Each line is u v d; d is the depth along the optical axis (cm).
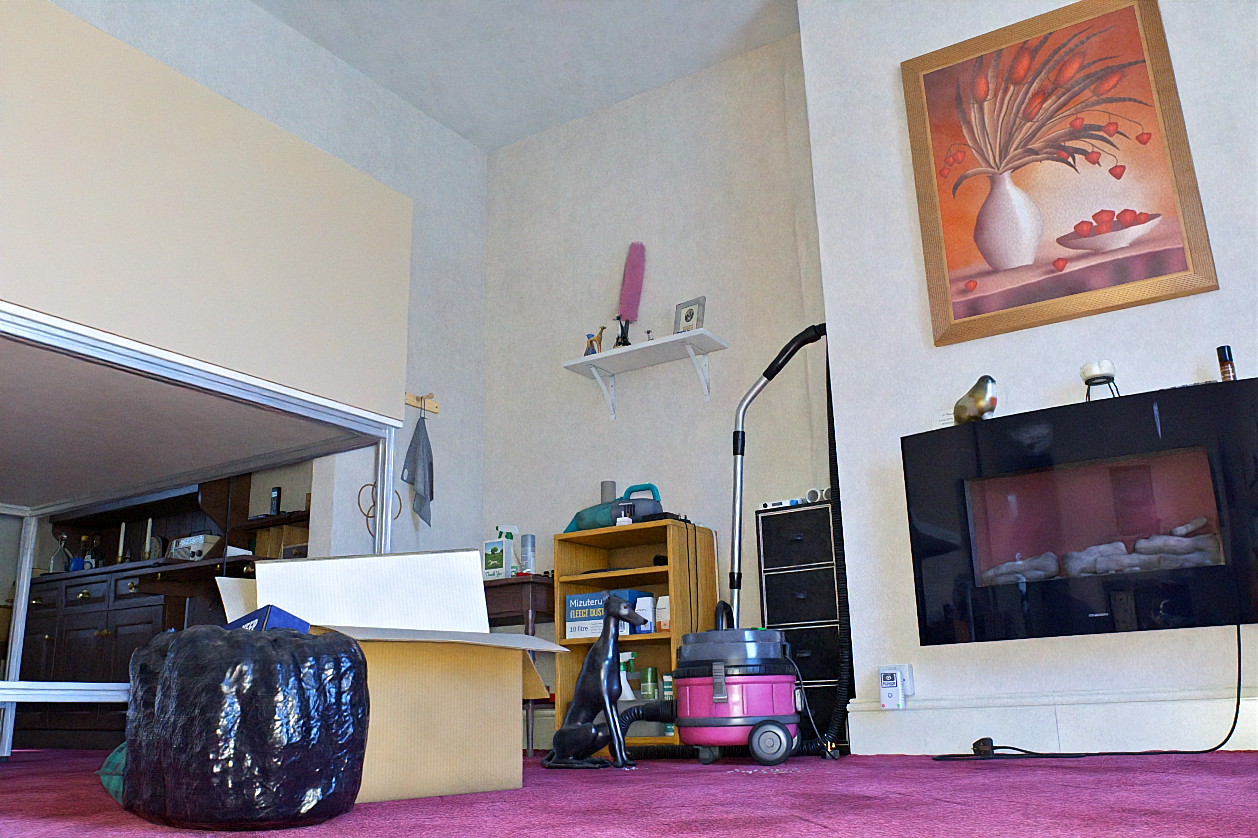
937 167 307.6
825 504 311.0
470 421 430.7
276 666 139.2
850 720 285.5
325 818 140.9
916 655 281.5
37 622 516.6
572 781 221.9
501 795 189.9
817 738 293.1
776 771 230.9
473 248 452.2
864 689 287.3
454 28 384.5
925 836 116.7
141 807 144.8
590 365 392.1
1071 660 259.5
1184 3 278.9
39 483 330.1
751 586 352.3
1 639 543.5
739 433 339.1
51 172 200.9
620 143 429.3
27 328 194.1
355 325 266.4
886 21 330.4
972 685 271.5
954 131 307.1
